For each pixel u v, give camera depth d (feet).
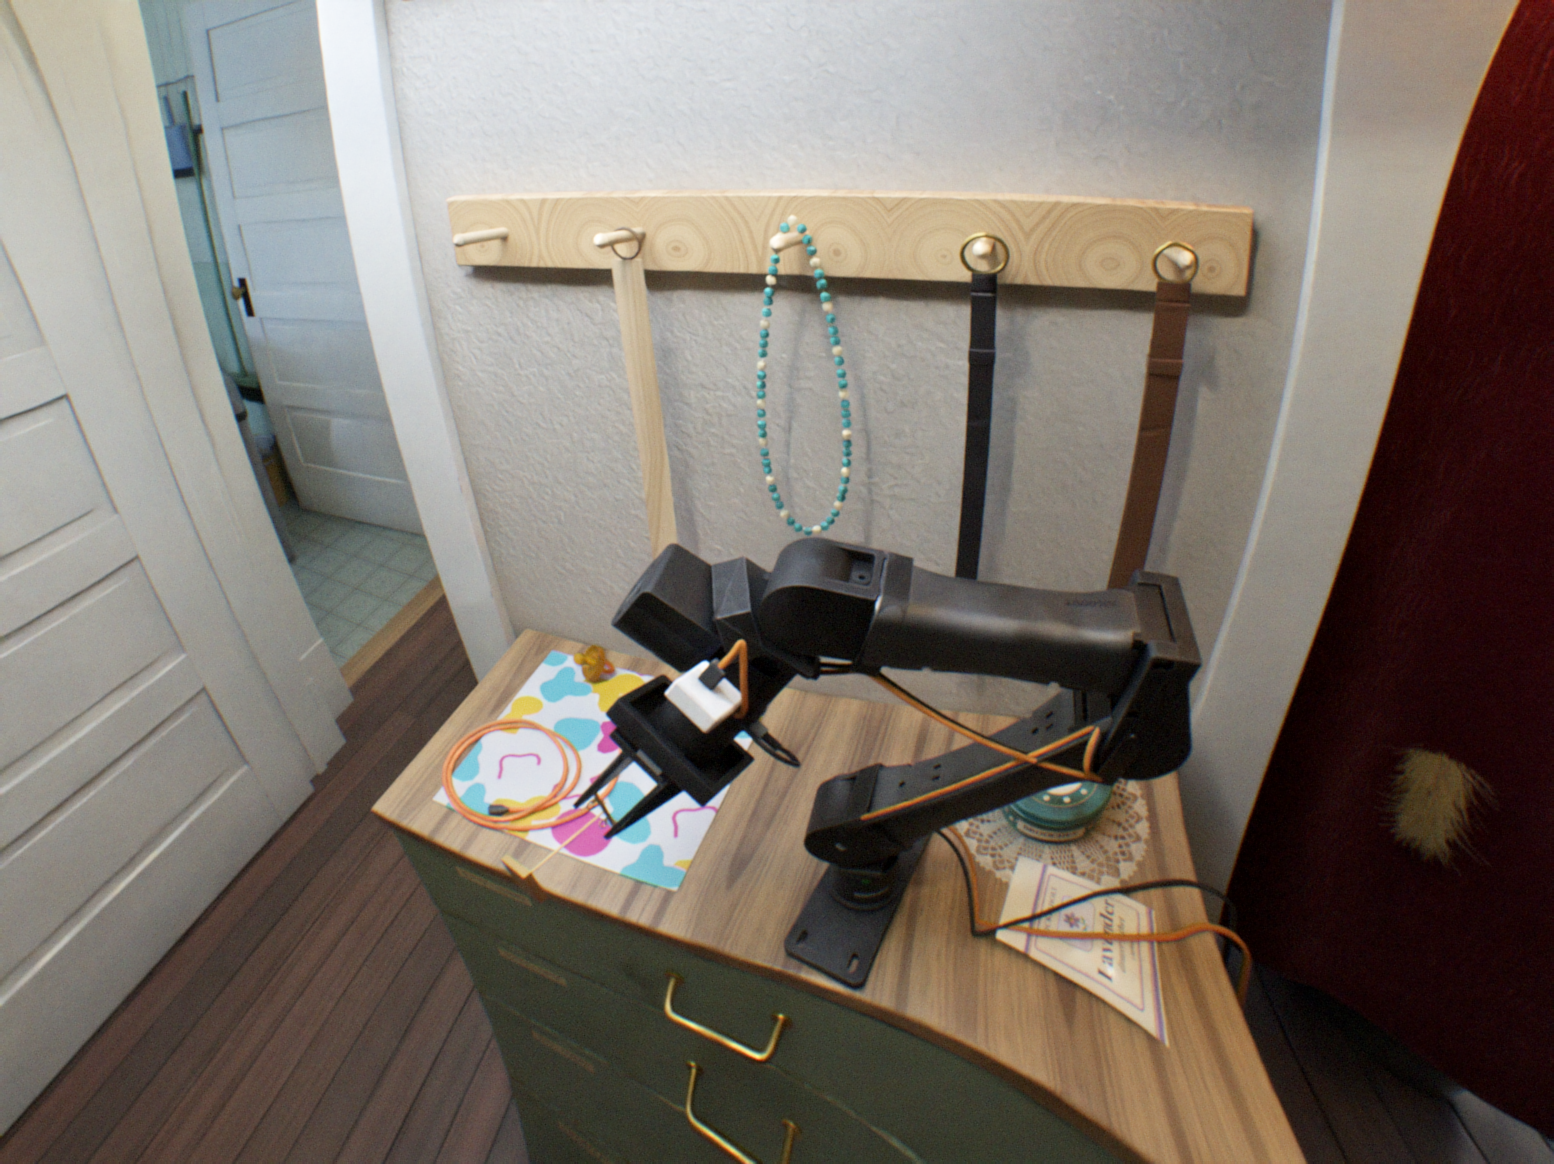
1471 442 2.232
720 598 1.650
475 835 2.240
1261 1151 1.496
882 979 1.729
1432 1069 3.482
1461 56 1.437
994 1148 1.718
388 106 2.561
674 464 2.699
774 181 2.232
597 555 2.993
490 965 2.584
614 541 2.932
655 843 2.214
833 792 1.907
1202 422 2.012
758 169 2.235
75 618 3.814
